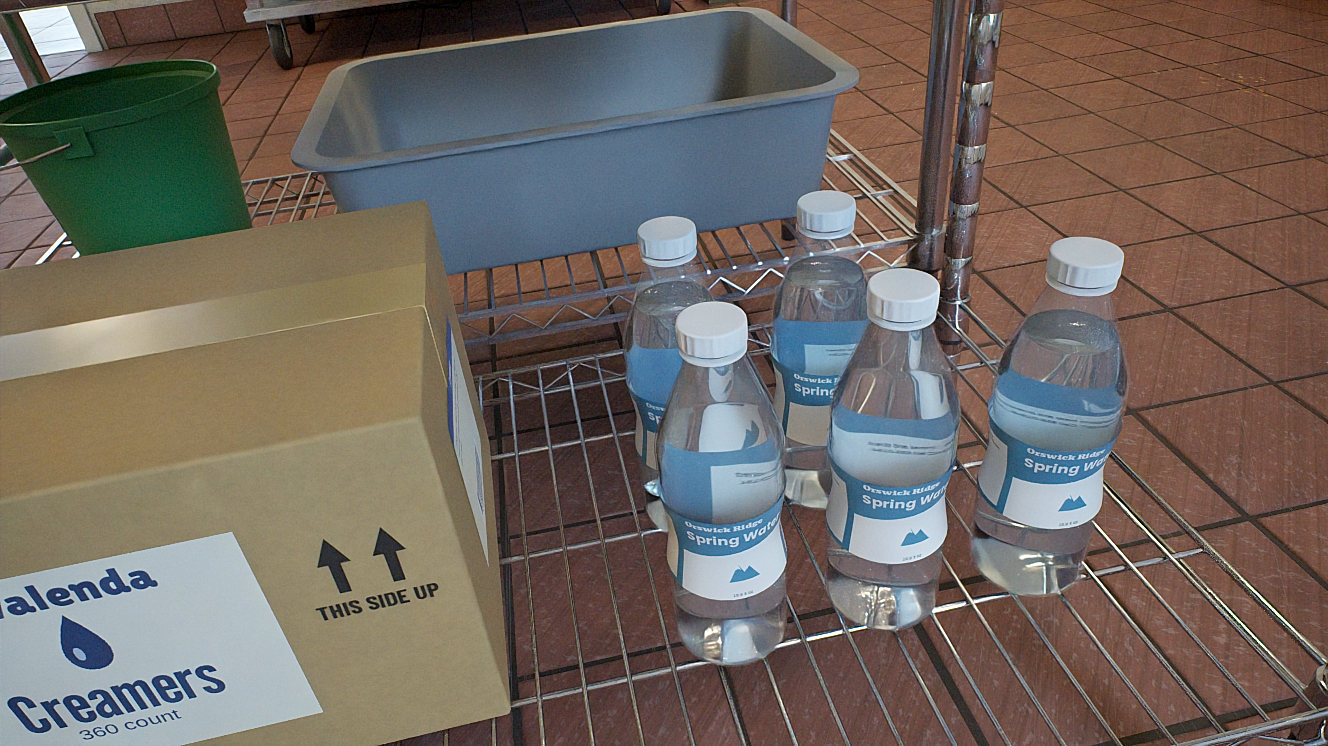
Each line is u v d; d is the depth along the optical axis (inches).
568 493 33.23
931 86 28.55
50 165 30.50
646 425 20.32
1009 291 42.55
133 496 13.44
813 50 33.86
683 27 41.05
